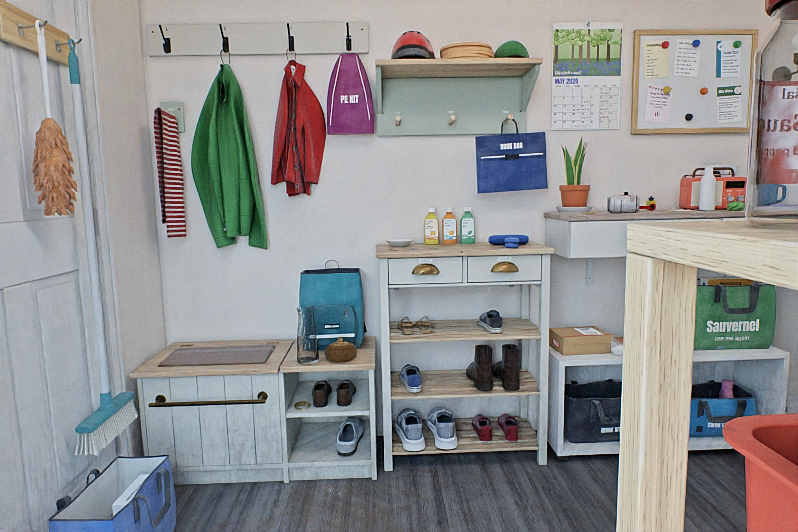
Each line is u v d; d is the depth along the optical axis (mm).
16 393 1339
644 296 304
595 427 2109
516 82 2164
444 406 2352
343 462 1979
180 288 2240
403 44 1926
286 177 2081
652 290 300
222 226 2149
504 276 1971
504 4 2140
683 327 304
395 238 2246
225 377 1920
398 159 2204
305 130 2119
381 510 1798
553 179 2239
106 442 1601
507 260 1964
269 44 2109
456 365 2329
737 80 2200
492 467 2064
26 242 1389
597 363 2038
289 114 2098
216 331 2269
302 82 2113
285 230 2225
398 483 1964
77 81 1524
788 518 270
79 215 1639
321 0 2112
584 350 2096
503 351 2071
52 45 1492
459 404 2353
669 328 304
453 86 2157
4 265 1305
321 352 2070
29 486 1374
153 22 2098
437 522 1726
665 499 318
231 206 2121
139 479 1621
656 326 303
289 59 2136
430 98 2159
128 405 1759
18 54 1379
